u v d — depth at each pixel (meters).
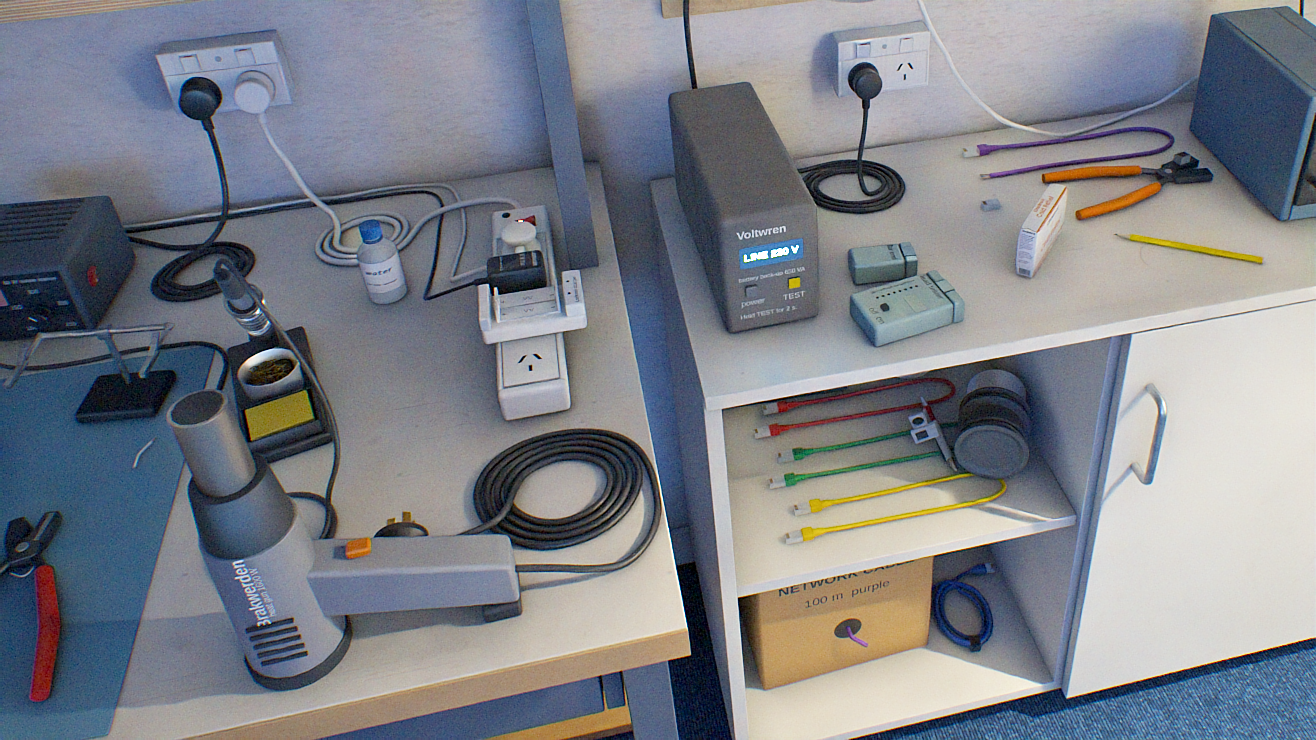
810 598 1.469
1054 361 1.375
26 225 1.139
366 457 0.986
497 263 1.106
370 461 0.982
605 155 1.404
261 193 1.325
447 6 1.257
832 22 1.379
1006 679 1.557
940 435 1.479
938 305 1.160
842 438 1.495
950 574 1.703
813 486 1.427
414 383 1.063
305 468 0.977
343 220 1.280
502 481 0.953
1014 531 1.368
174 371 1.082
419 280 1.195
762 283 1.137
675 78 1.370
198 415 0.692
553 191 1.332
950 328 1.171
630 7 1.308
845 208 1.349
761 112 1.258
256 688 0.803
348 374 1.075
